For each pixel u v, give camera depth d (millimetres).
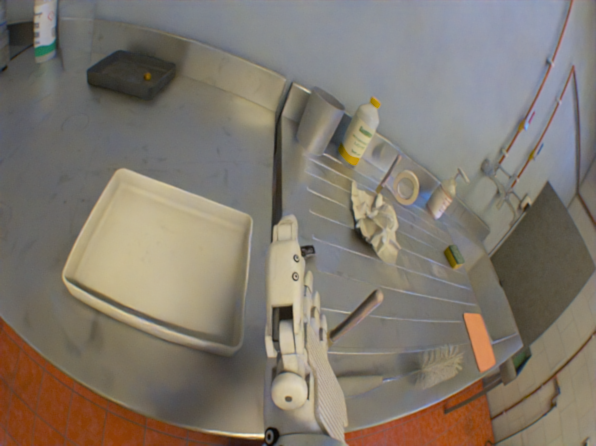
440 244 658
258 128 533
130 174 260
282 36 522
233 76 563
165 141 366
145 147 335
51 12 253
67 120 272
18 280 116
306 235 387
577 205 808
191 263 260
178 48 497
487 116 614
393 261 433
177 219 285
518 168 747
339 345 286
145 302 205
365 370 277
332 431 94
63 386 496
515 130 625
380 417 238
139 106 389
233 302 256
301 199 440
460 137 684
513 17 355
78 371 127
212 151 407
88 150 269
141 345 181
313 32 516
